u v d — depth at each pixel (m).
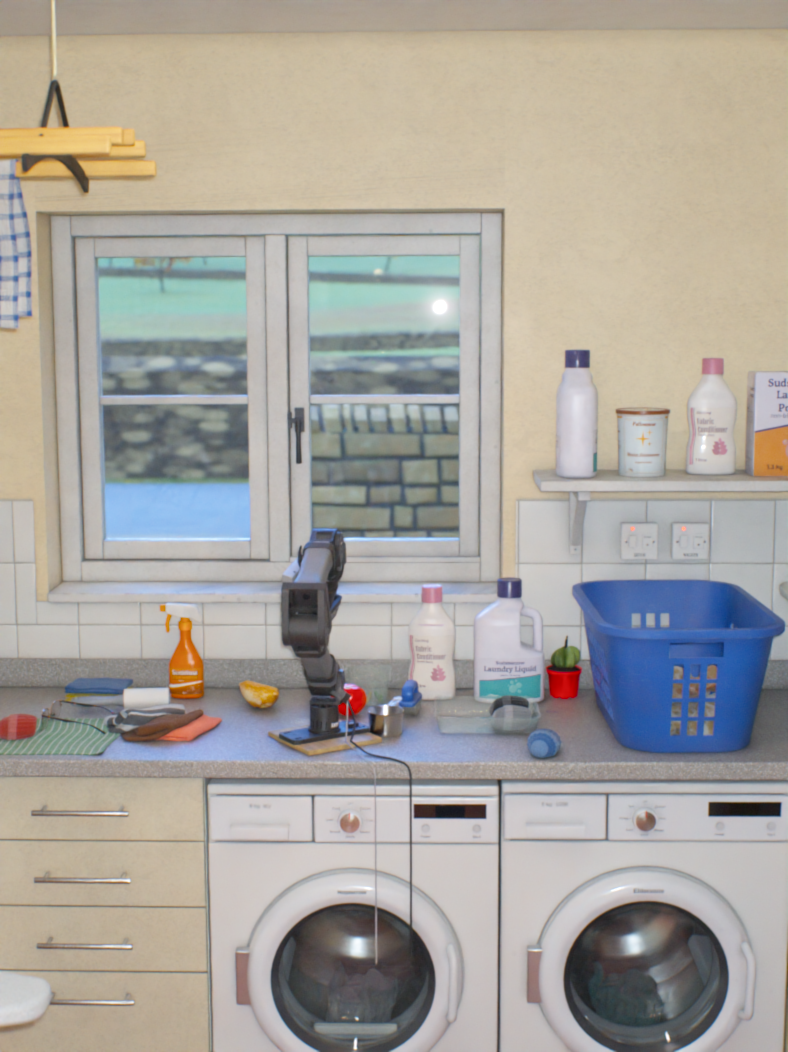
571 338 3.550
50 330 3.686
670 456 3.581
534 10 3.225
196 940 3.166
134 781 3.123
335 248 3.690
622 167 3.493
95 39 3.487
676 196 3.499
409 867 3.125
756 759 3.063
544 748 3.067
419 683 3.540
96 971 3.185
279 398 3.719
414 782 3.120
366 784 3.108
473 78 3.476
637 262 3.522
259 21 3.335
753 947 3.148
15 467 3.629
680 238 3.511
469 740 3.211
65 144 2.317
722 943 3.106
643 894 3.090
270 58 3.482
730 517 3.590
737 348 3.542
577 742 3.192
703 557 3.567
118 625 3.671
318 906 3.097
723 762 3.046
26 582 3.660
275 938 3.105
